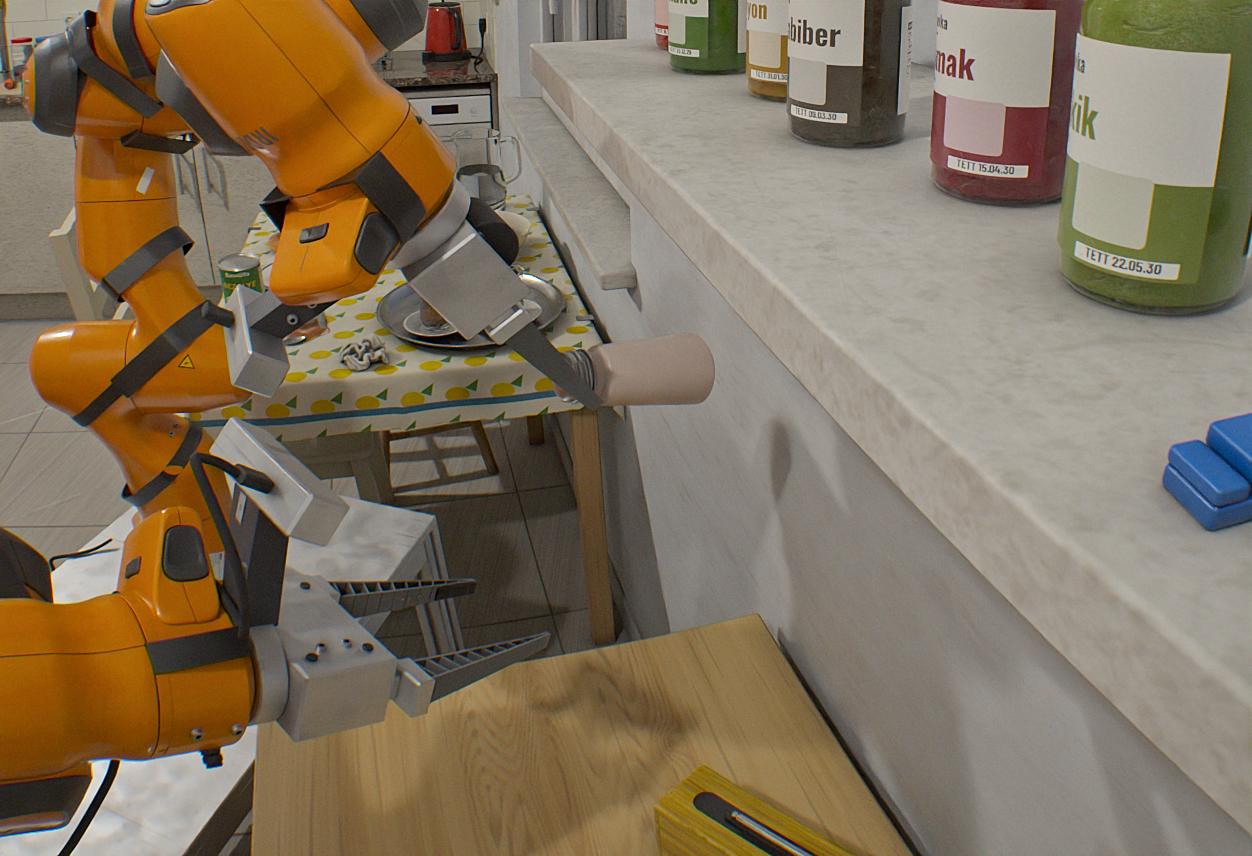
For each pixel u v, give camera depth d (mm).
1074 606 103
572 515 1881
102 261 748
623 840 495
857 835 500
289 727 322
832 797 539
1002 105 244
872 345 168
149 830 493
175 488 769
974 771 445
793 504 716
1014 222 238
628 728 613
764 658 703
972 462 128
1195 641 84
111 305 2639
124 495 787
